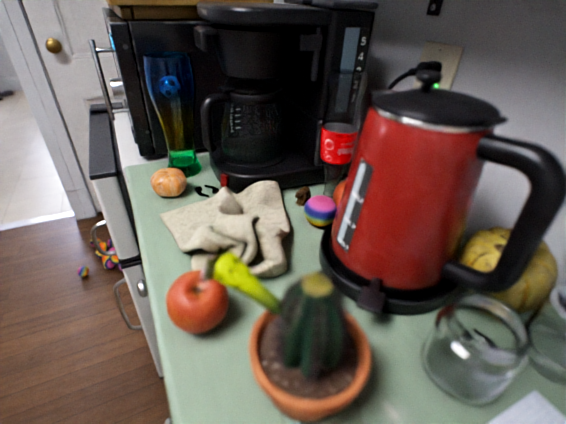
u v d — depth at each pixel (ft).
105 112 3.231
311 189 1.957
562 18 1.141
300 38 1.481
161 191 1.761
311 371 0.773
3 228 6.044
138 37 1.898
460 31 1.476
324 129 1.643
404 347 1.096
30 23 4.609
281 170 1.851
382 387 0.981
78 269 5.069
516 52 1.293
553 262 1.062
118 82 2.094
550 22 1.174
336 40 1.524
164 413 3.533
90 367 3.927
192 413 0.902
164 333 1.108
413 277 1.141
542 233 0.872
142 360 4.024
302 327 0.751
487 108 0.948
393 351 1.082
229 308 1.204
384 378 1.005
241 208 1.689
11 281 5.004
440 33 1.566
